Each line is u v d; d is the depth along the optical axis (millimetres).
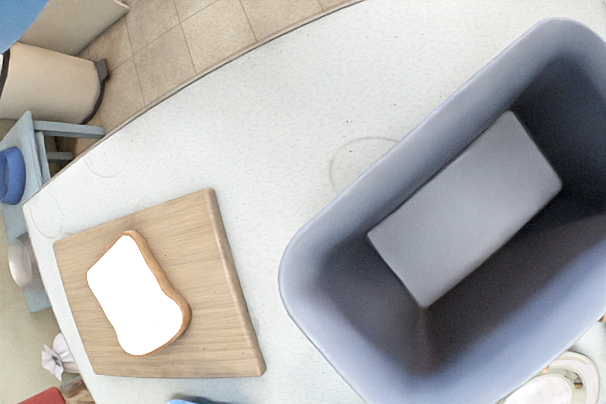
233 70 321
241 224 330
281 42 307
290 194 315
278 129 314
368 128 293
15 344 900
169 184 349
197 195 322
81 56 1320
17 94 898
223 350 329
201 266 327
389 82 285
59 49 1221
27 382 876
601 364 239
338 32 292
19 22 54
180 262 333
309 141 307
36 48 956
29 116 911
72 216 395
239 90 321
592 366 231
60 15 1028
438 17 267
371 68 288
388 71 284
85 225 389
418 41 274
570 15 227
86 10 1089
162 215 335
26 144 909
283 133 313
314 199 310
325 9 1024
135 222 345
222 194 333
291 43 304
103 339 377
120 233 352
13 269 909
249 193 325
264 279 328
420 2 270
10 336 894
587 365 233
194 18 1150
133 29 1228
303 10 1044
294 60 305
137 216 344
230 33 1116
